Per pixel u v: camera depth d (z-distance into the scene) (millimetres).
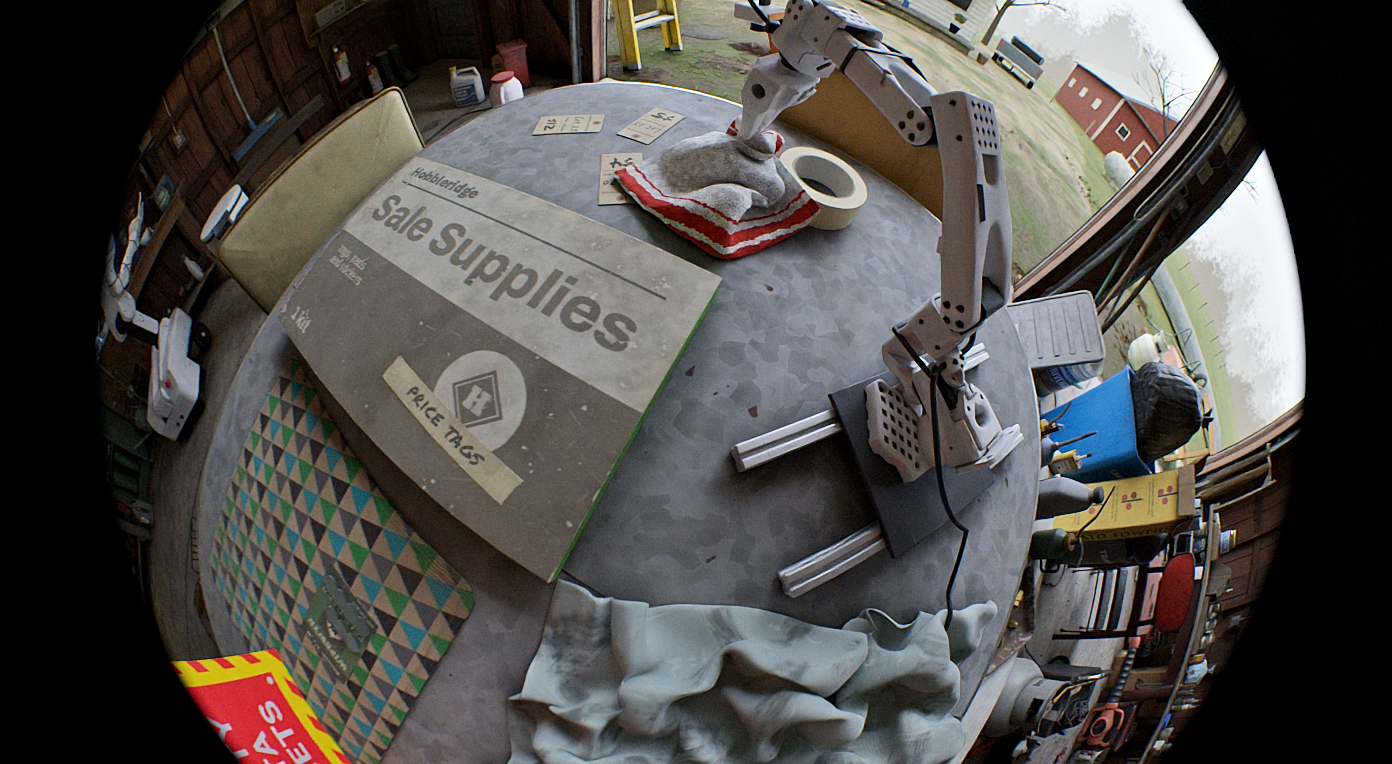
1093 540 737
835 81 430
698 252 355
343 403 218
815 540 267
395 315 255
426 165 328
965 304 175
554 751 151
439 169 327
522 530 215
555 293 284
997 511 294
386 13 1184
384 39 1373
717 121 457
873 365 335
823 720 163
